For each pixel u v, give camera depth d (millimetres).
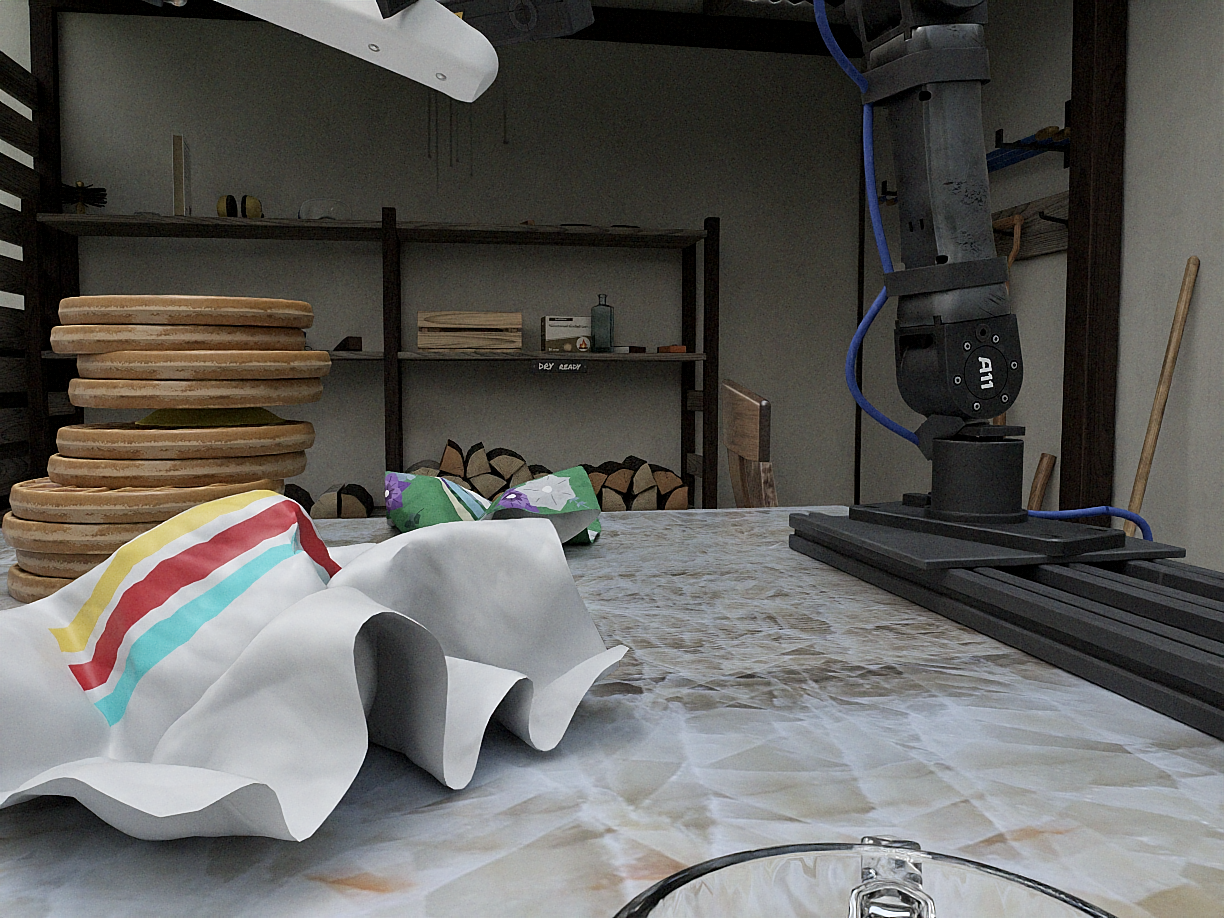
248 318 651
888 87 627
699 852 288
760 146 3346
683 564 743
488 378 3240
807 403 3446
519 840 296
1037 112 2388
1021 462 654
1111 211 2072
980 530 627
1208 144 1850
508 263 3223
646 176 3284
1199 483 1888
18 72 2749
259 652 293
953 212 622
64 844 290
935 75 604
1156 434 1881
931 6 599
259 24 3030
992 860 282
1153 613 491
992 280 628
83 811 313
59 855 283
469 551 397
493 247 3211
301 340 715
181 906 256
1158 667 405
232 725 293
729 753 365
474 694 358
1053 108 2325
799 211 3388
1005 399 642
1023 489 2474
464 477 2965
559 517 793
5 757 320
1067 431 2154
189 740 291
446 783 325
